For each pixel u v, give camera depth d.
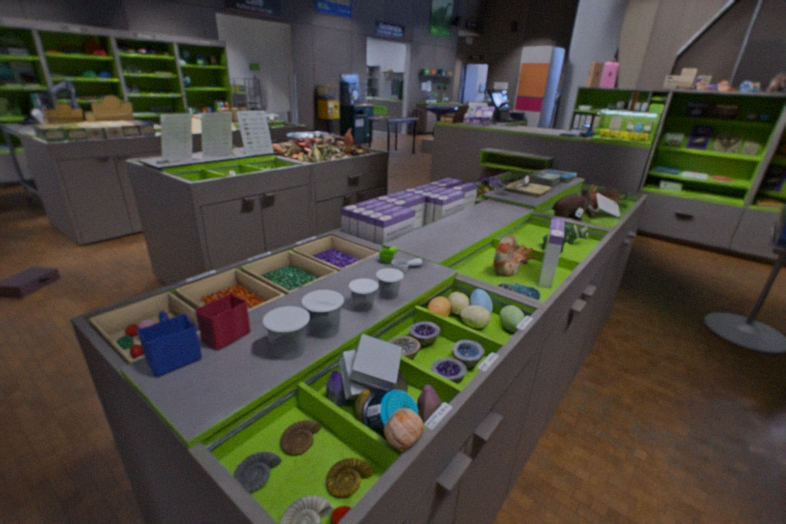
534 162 4.845
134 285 2.944
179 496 0.811
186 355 0.796
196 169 2.573
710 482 1.644
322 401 0.774
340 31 8.973
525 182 2.403
